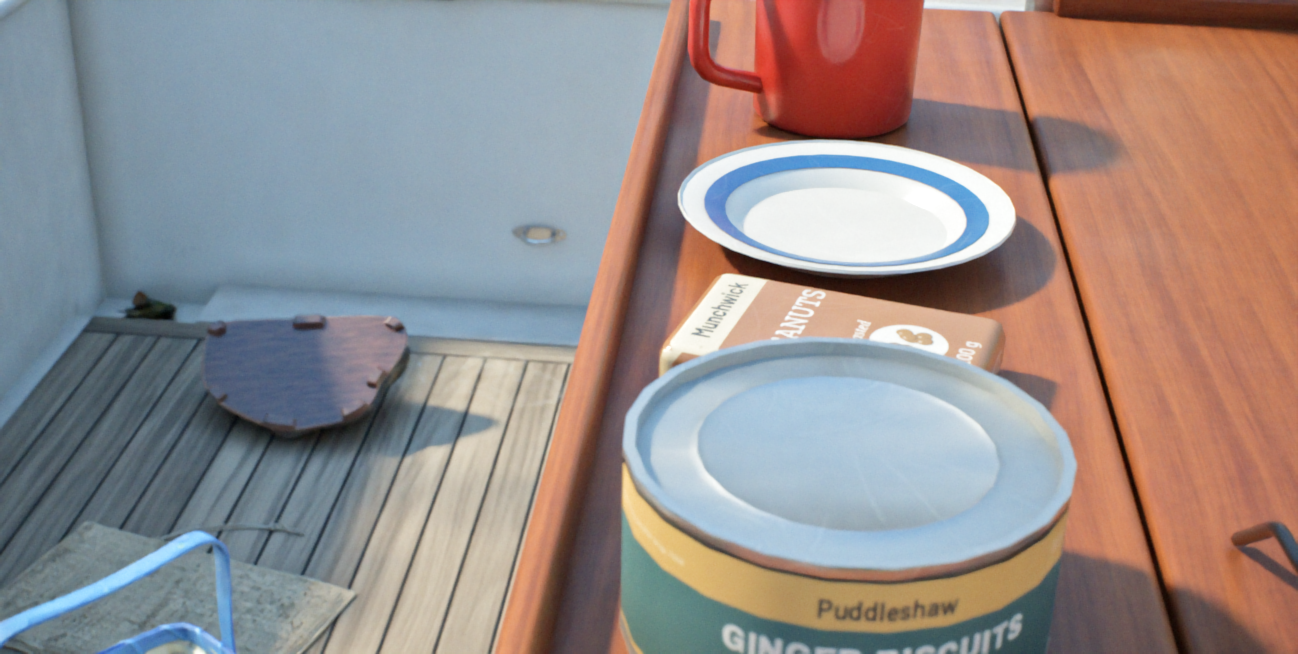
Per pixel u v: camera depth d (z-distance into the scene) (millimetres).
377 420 2013
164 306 2277
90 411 2013
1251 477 579
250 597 1693
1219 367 647
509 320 2246
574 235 2242
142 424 1992
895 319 627
